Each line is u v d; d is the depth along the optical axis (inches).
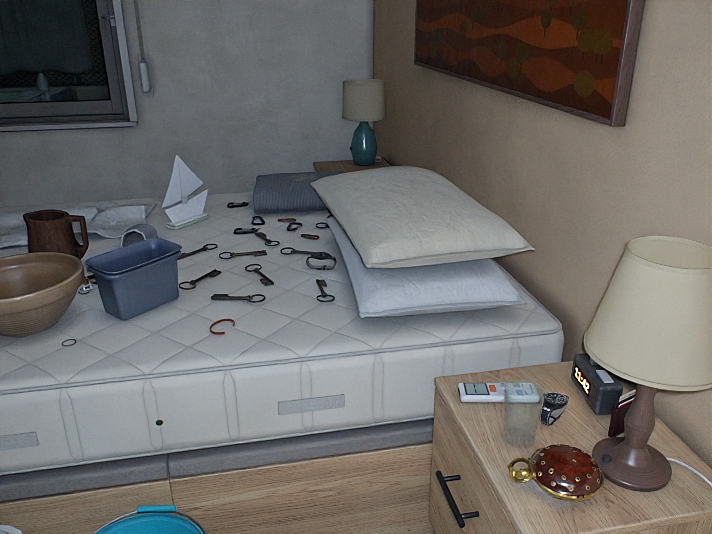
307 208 87.63
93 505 53.31
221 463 54.30
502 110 70.62
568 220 58.30
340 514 59.31
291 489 56.96
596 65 49.99
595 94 50.45
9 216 83.81
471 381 51.21
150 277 59.05
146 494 53.97
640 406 39.27
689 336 33.90
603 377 46.78
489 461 42.26
